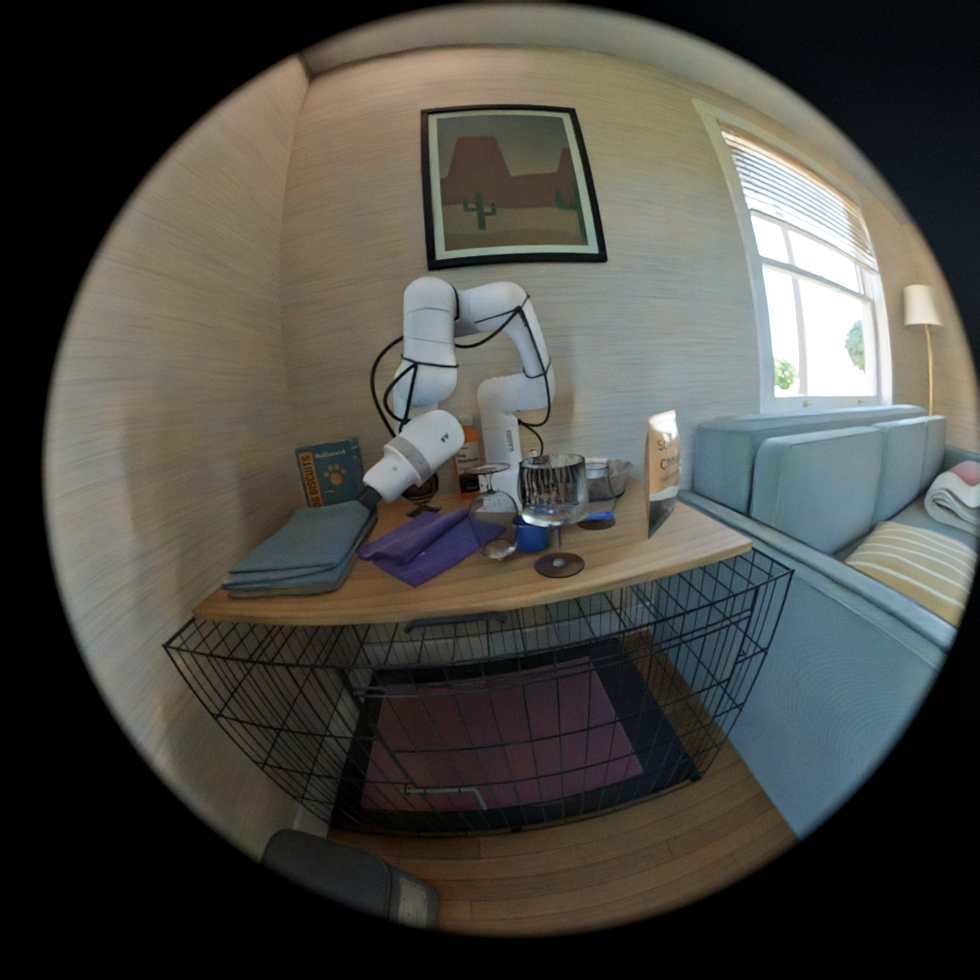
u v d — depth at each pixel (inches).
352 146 23.49
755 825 11.11
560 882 11.34
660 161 27.78
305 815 13.51
